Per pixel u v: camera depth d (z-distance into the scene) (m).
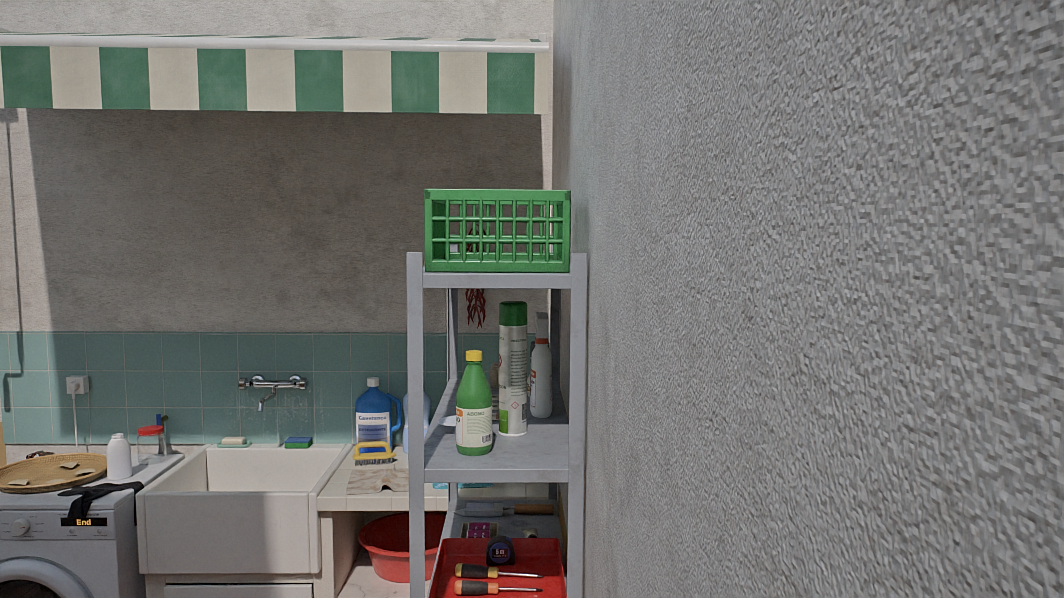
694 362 0.591
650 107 0.792
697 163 0.585
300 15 2.932
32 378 3.047
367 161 2.998
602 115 1.238
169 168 2.982
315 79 1.910
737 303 0.477
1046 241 0.199
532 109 1.932
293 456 3.043
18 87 1.894
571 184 1.932
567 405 2.039
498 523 2.181
